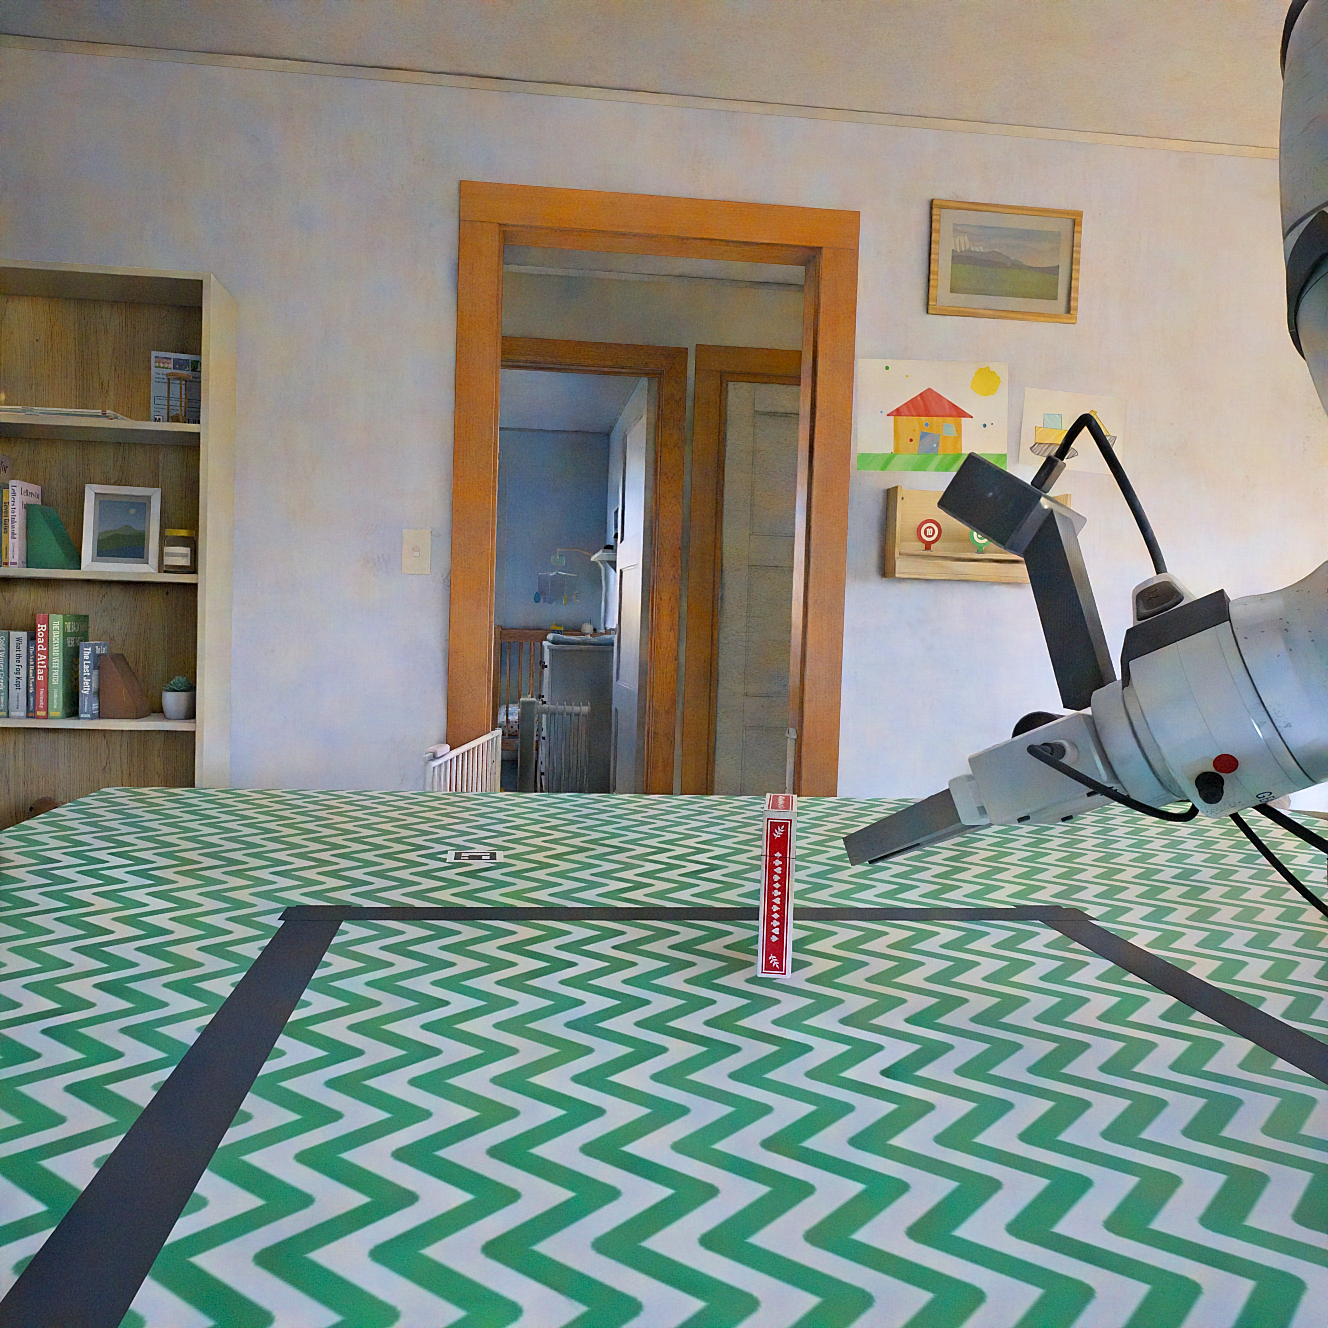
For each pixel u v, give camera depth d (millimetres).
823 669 3205
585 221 3069
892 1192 408
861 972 667
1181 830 1200
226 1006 574
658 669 4763
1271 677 492
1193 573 3343
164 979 613
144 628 2977
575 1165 420
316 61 2963
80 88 2920
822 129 3152
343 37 2834
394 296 3036
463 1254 359
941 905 837
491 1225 377
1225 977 681
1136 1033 580
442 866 911
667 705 4774
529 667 8649
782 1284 348
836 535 3192
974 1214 394
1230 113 3085
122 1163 410
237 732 3040
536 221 3053
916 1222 387
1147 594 591
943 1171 425
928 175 3194
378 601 3068
